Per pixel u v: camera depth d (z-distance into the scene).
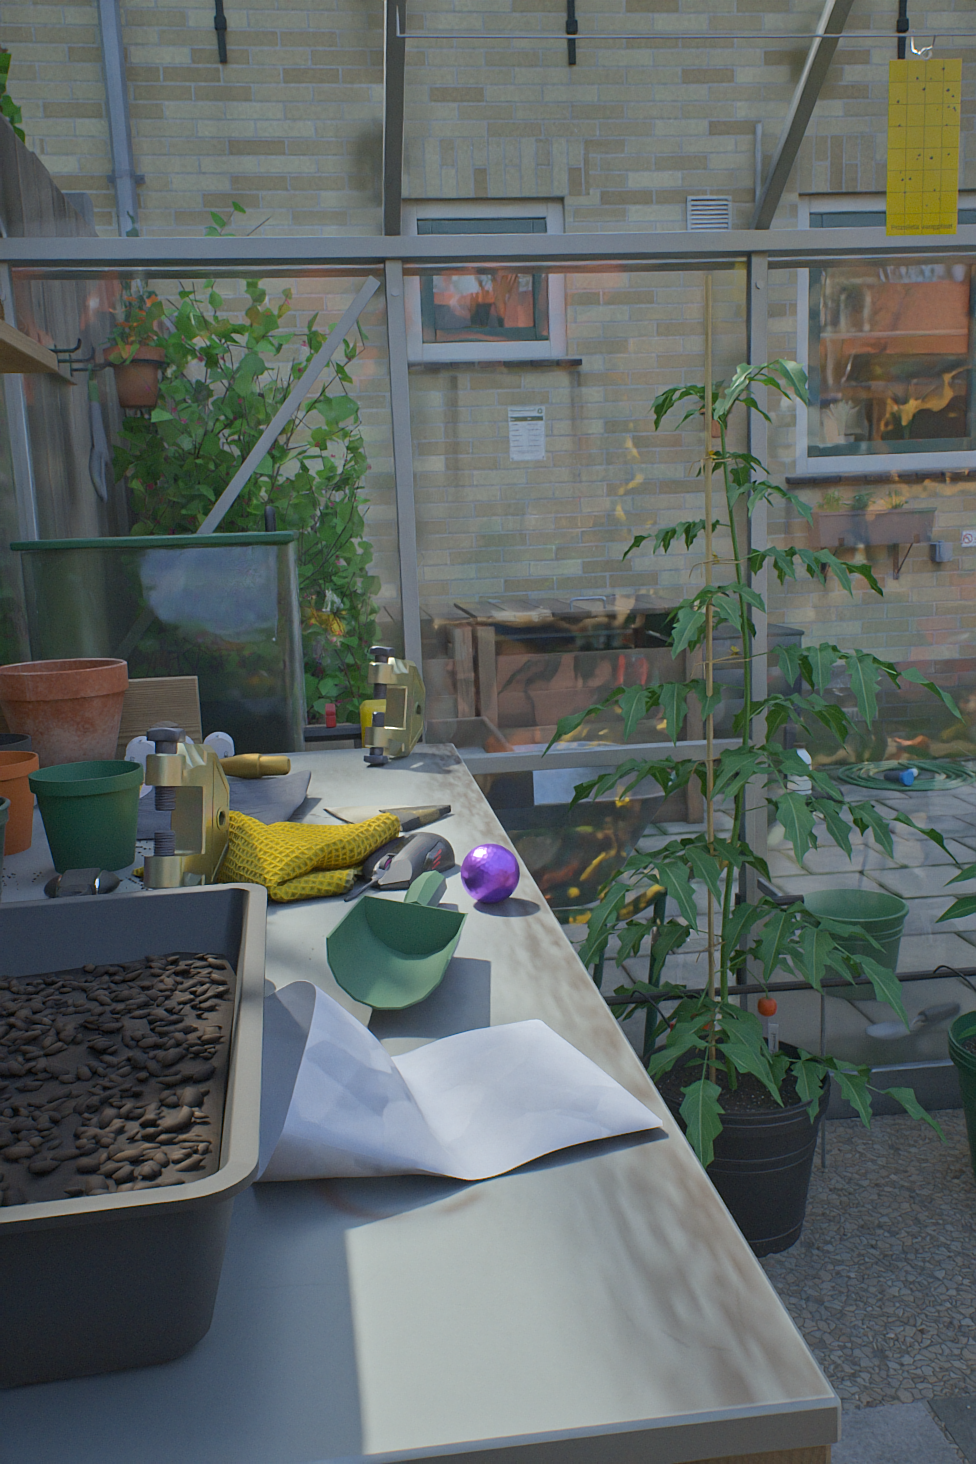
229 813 1.008
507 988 0.746
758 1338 0.427
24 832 1.117
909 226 1.759
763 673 2.220
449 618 4.386
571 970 0.772
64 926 0.711
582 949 1.993
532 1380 0.410
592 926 1.795
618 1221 0.498
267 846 0.952
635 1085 0.614
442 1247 0.485
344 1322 0.443
